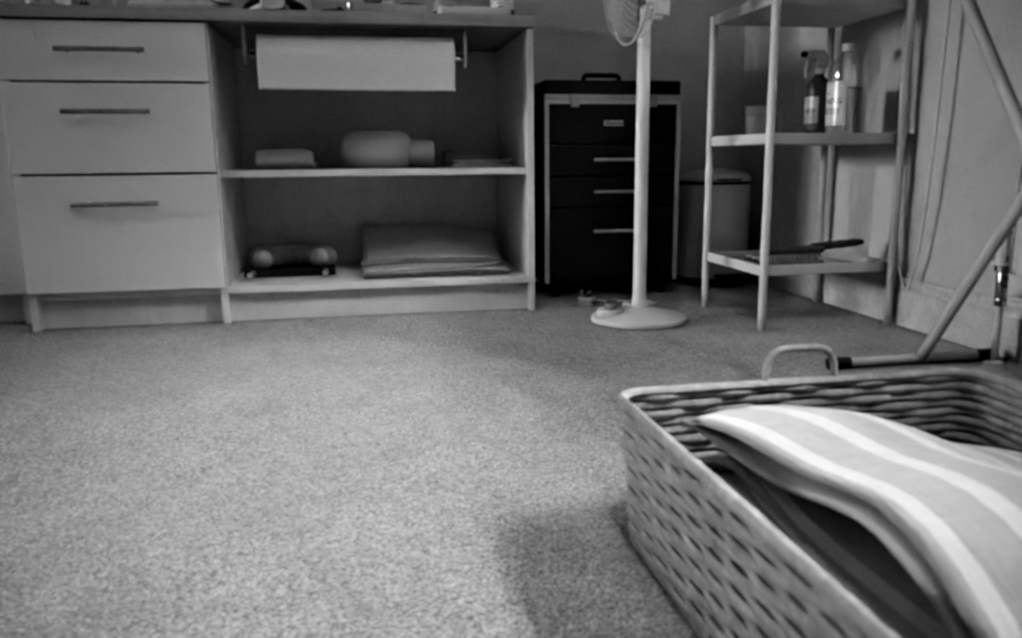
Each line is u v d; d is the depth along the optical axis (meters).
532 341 1.958
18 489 1.100
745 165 2.932
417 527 0.975
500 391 1.541
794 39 2.570
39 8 1.964
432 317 2.265
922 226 1.972
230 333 2.080
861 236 2.275
